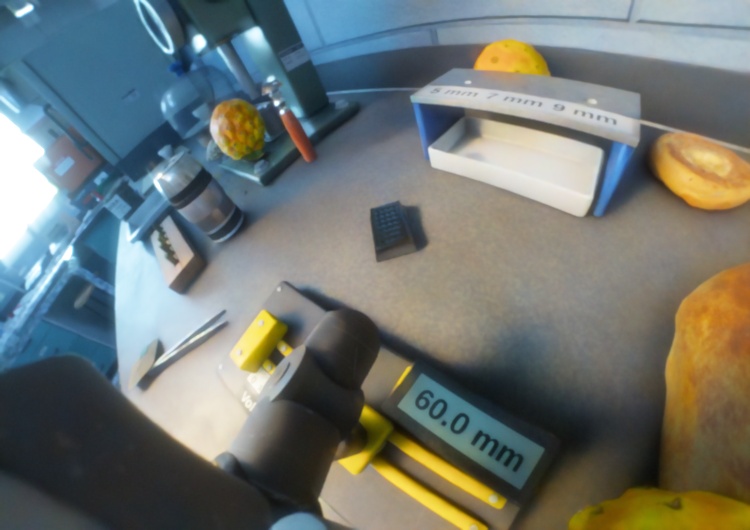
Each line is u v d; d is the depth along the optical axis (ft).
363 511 0.277
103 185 1.398
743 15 0.242
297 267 0.685
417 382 0.325
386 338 0.495
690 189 0.362
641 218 0.434
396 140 0.922
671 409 0.203
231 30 0.747
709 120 0.427
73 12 2.541
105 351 4.418
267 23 0.828
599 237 0.454
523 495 0.199
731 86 0.333
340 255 0.661
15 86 2.363
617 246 0.426
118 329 0.843
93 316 4.673
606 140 0.607
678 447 0.165
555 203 0.521
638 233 0.420
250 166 1.103
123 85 1.998
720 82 0.348
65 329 3.572
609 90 0.404
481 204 0.616
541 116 0.419
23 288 3.509
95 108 1.868
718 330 0.182
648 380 0.275
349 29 1.146
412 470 0.300
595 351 0.342
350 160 0.931
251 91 1.031
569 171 0.574
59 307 3.740
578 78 0.665
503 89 0.512
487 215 0.590
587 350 0.349
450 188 0.682
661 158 0.416
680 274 0.335
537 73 0.576
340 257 0.657
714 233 0.335
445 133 0.732
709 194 0.332
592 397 0.304
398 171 0.798
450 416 0.285
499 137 0.731
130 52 1.876
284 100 0.807
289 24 0.897
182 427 0.488
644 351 0.302
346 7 1.025
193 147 2.370
